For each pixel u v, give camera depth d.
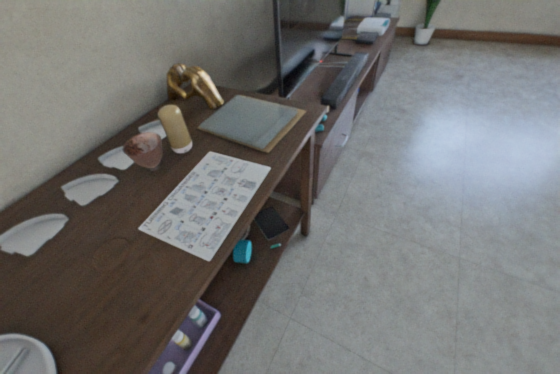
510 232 1.306
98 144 0.861
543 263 1.187
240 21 1.316
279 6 1.036
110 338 0.437
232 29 1.280
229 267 1.087
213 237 0.560
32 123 0.692
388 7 2.937
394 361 0.979
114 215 0.628
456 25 2.993
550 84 2.220
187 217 0.604
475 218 1.378
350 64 1.630
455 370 0.947
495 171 1.594
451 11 2.936
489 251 1.246
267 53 1.629
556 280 1.131
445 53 2.829
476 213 1.399
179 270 0.513
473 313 1.070
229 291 1.016
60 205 0.667
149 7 0.882
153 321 0.450
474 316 1.062
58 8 0.673
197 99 1.007
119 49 0.834
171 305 0.467
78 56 0.741
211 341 0.899
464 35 3.007
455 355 0.978
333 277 1.222
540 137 1.772
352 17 2.363
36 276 0.530
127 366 0.407
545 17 2.627
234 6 1.246
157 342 0.427
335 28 1.706
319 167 1.316
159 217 0.611
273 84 1.815
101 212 0.638
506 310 1.068
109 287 0.500
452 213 1.411
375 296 1.146
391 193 1.543
